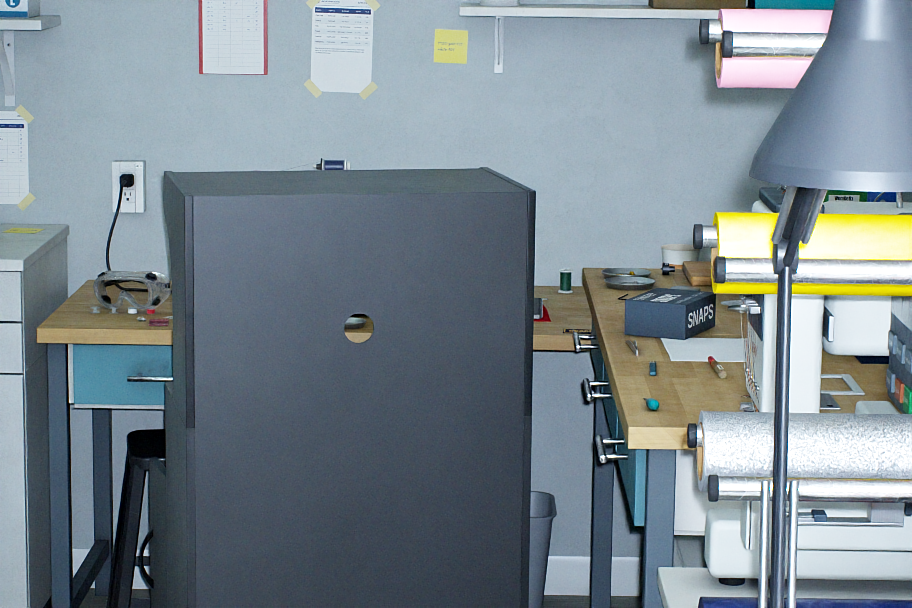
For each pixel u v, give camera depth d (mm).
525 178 5326
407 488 3969
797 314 2688
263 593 3945
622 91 5290
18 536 4902
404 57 5283
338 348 3901
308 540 3947
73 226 5357
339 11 5265
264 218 3837
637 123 5302
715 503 3299
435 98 5298
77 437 5442
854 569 3062
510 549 4027
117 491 5463
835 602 2309
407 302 3913
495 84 5291
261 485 3913
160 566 4466
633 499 3342
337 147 5319
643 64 5279
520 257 3942
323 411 3914
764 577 1932
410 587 4000
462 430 3972
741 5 5076
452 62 5283
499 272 3939
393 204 3880
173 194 3983
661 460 3245
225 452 3890
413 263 3904
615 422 3787
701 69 5280
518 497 4015
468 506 3998
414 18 5268
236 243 3834
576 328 4806
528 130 5308
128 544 4871
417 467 3966
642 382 3526
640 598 5466
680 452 3287
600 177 5324
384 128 5311
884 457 2248
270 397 3890
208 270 3831
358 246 3879
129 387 4773
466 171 4211
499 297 3946
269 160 5326
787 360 1906
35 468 4991
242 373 3873
